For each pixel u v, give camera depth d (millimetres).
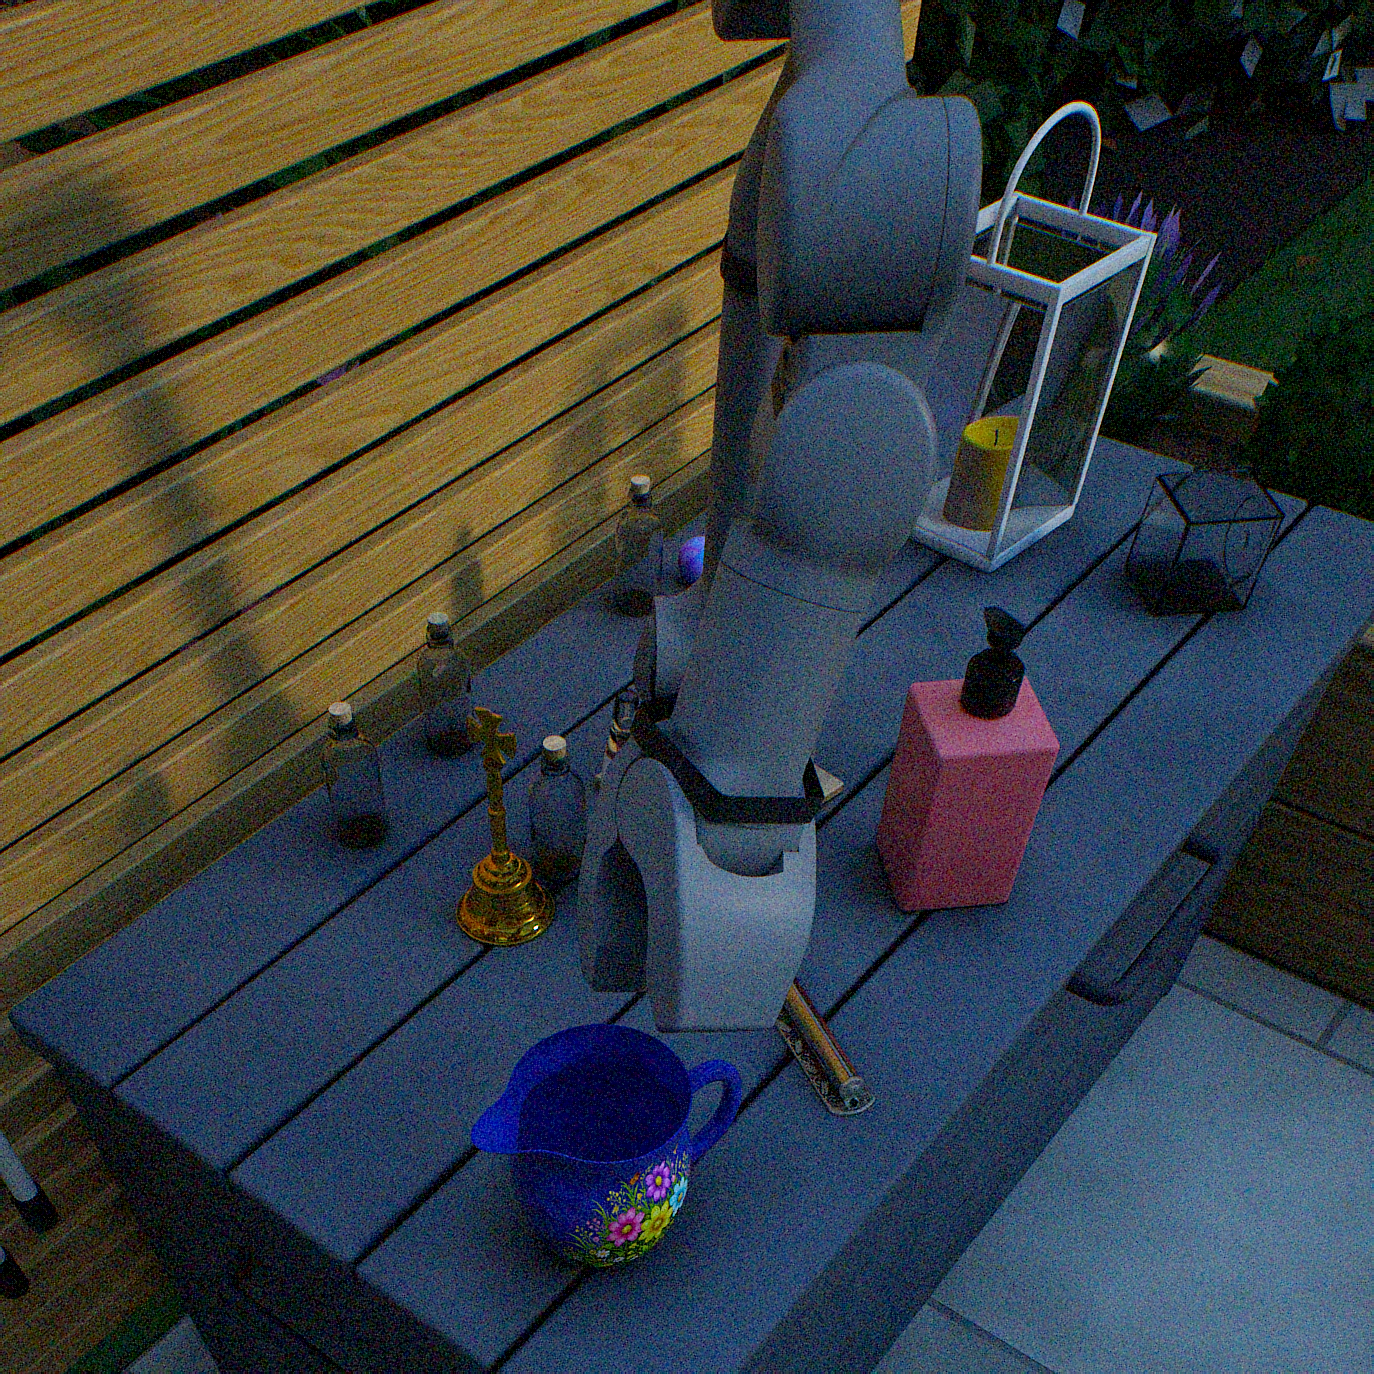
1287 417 1371
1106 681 1024
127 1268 1262
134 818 979
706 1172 772
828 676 536
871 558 502
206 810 1034
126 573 865
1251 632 1055
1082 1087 1404
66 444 787
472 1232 752
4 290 715
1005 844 842
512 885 859
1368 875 1463
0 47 655
